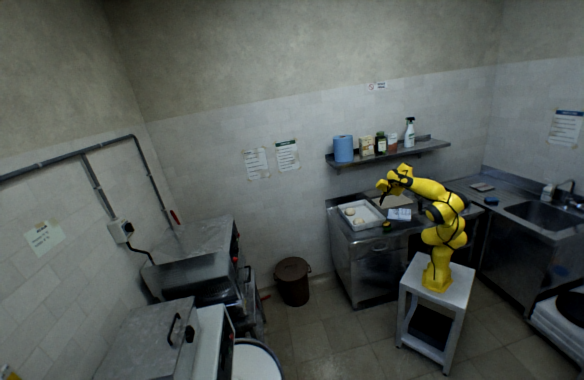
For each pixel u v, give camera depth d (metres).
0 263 0.669
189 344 0.988
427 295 1.442
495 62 2.116
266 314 2.338
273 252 2.511
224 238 1.444
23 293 0.717
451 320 1.719
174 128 1.893
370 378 1.669
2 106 0.758
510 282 1.864
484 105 2.265
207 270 1.359
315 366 1.811
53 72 1.012
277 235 2.438
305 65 1.876
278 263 2.415
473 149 2.438
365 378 1.675
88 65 1.269
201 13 1.631
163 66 1.716
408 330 1.770
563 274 1.622
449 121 2.269
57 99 1.013
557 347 1.595
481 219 2.044
